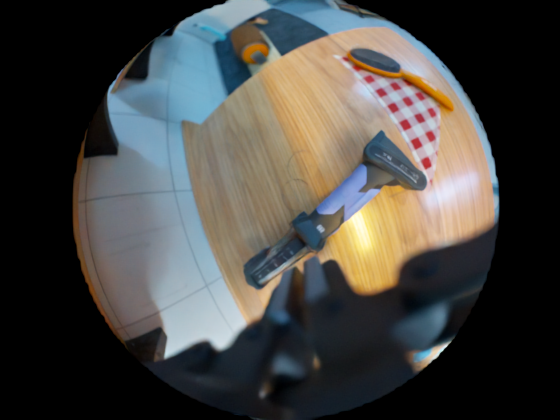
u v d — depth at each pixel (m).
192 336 0.174
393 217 0.197
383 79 0.167
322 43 0.194
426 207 0.172
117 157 0.155
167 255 0.209
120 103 0.140
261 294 0.324
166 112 0.274
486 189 0.094
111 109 0.117
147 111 0.221
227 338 0.226
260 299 0.327
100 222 0.112
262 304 0.327
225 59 0.478
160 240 0.208
